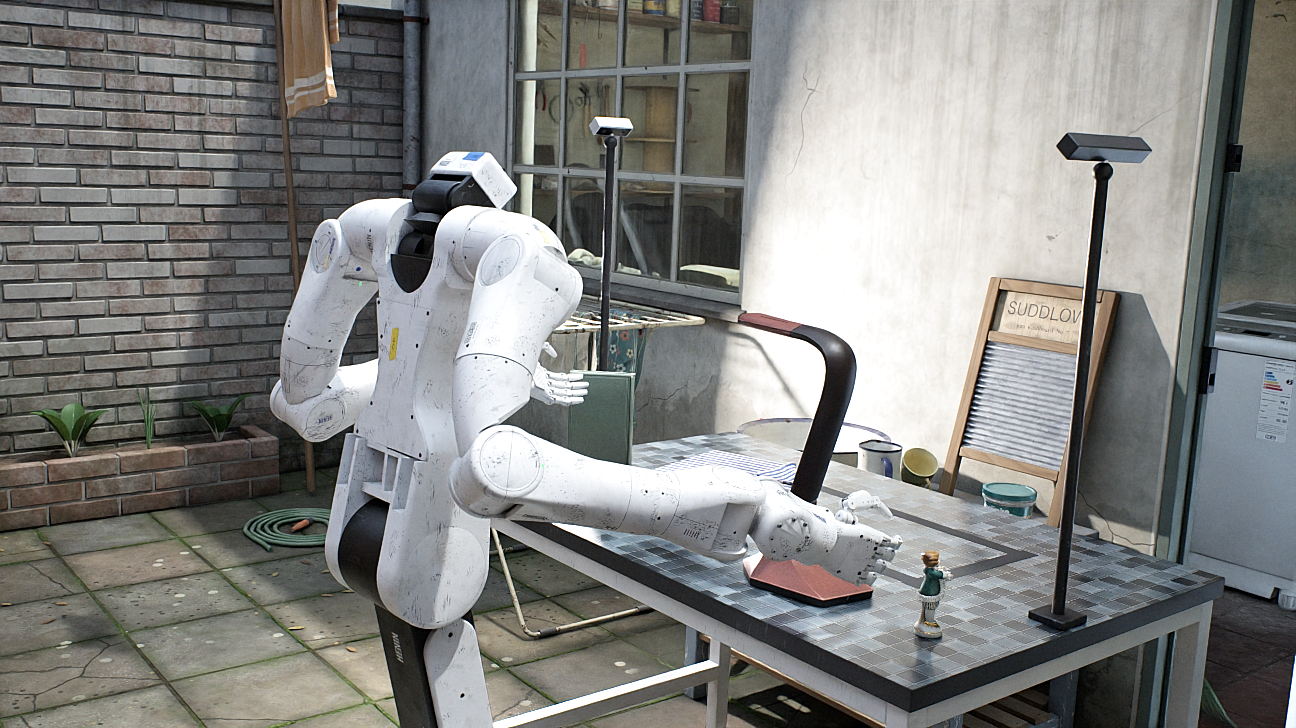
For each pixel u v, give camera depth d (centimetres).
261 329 519.4
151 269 488.0
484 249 155.1
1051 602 186.8
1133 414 276.5
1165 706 280.7
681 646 364.4
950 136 310.8
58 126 459.8
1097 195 168.2
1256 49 480.6
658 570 194.0
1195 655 201.9
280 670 336.5
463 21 497.8
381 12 526.3
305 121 517.1
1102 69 276.3
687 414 402.6
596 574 208.3
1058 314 286.8
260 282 515.5
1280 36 473.1
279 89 496.5
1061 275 288.5
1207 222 260.0
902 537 216.4
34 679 325.0
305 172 520.6
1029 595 189.5
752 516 150.7
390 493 169.2
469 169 166.3
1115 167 275.6
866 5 329.5
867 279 336.4
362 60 527.3
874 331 335.8
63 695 316.5
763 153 365.1
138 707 311.7
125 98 472.0
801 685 295.7
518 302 144.8
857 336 340.8
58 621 364.0
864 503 163.3
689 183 397.6
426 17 519.0
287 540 441.6
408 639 173.0
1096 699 289.5
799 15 349.3
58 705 311.0
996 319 299.6
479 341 142.1
